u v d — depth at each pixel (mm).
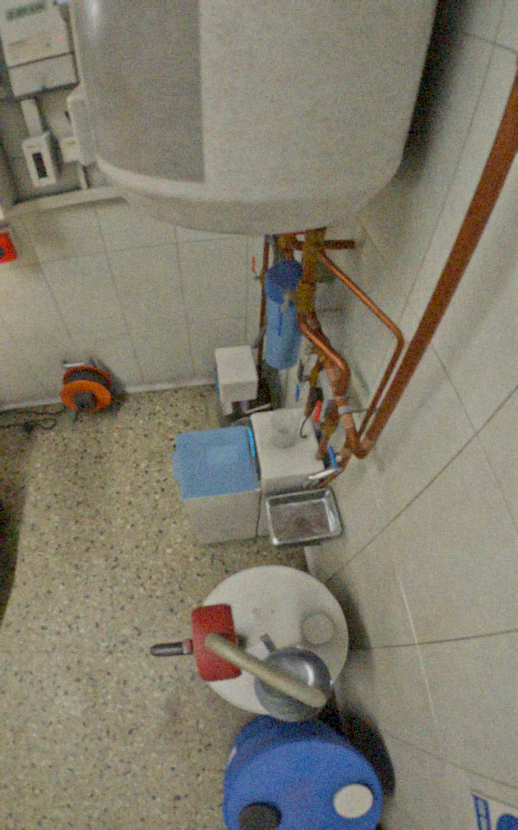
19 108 829
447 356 530
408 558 714
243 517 1343
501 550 442
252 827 617
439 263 510
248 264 1474
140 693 1236
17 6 539
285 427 1170
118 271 1390
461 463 524
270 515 1125
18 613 1352
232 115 317
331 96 310
